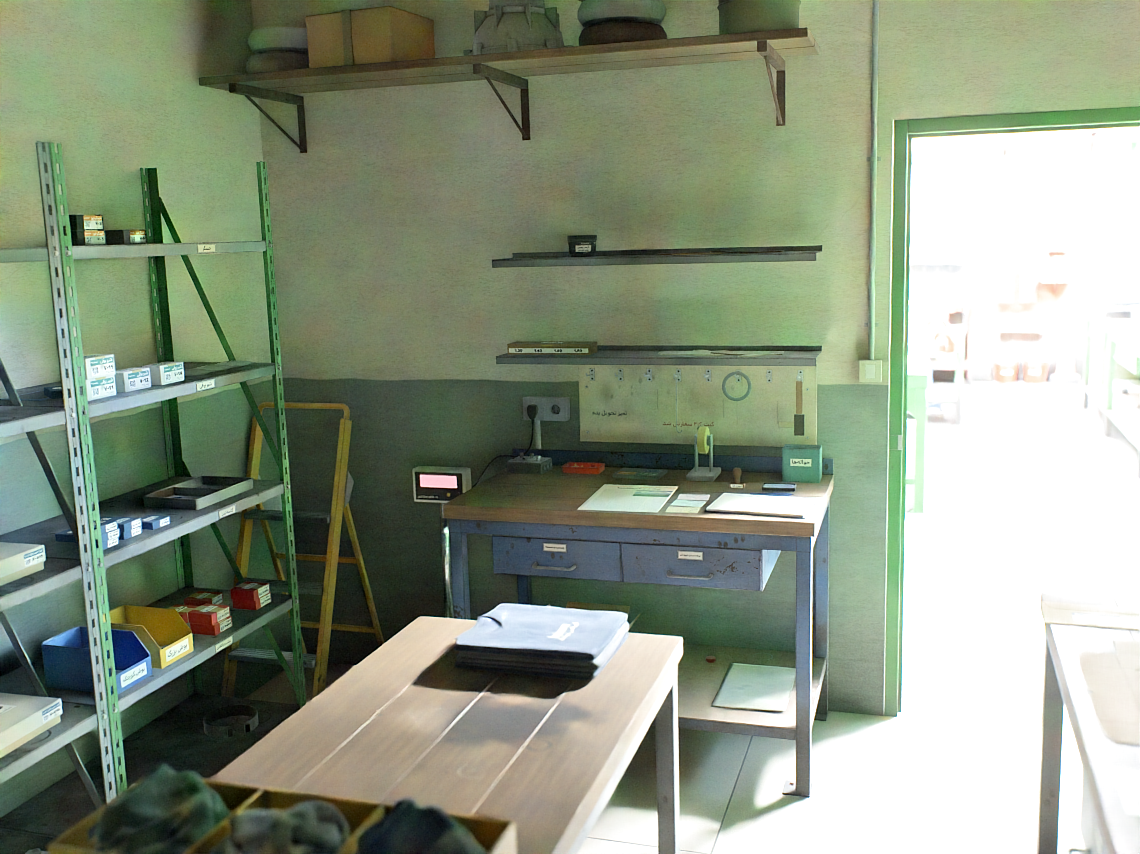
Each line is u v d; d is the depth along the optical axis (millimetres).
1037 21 3526
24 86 3253
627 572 3543
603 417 4139
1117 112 3503
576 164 4044
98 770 3480
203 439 4092
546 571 3626
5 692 3084
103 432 3595
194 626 3496
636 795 3528
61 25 3386
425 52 3932
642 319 4065
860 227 3787
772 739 3884
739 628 4149
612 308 4092
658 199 3976
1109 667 2185
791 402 3923
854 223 3791
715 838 3266
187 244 3246
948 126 3655
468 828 1666
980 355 12396
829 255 3833
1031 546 6073
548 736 2147
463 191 4189
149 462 3810
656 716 2642
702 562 3463
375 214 4311
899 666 4042
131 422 3720
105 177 3579
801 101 3777
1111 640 2330
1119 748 1857
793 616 4080
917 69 3653
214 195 4124
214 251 3366
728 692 3740
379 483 4500
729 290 3954
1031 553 5946
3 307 3196
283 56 3910
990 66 3587
